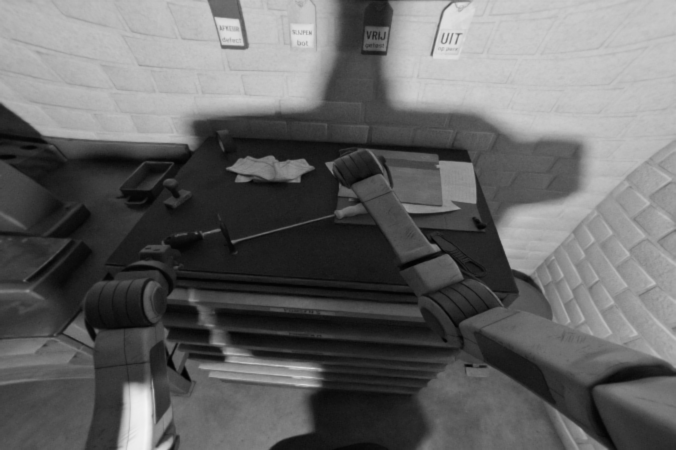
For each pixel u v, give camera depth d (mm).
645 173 980
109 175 1033
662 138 933
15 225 760
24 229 772
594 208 1158
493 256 664
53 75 908
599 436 264
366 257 653
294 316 705
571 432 1204
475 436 1243
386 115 925
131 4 760
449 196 800
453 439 1232
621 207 1042
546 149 976
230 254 648
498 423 1277
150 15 767
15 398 1339
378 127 959
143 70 865
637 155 973
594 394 243
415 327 710
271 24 752
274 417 1270
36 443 1245
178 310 726
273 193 799
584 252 1186
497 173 1063
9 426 1285
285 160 911
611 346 290
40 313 668
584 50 767
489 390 1366
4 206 731
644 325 938
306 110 929
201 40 794
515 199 1150
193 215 732
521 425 1277
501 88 836
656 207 937
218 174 853
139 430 363
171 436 391
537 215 1208
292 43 742
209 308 703
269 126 980
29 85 940
